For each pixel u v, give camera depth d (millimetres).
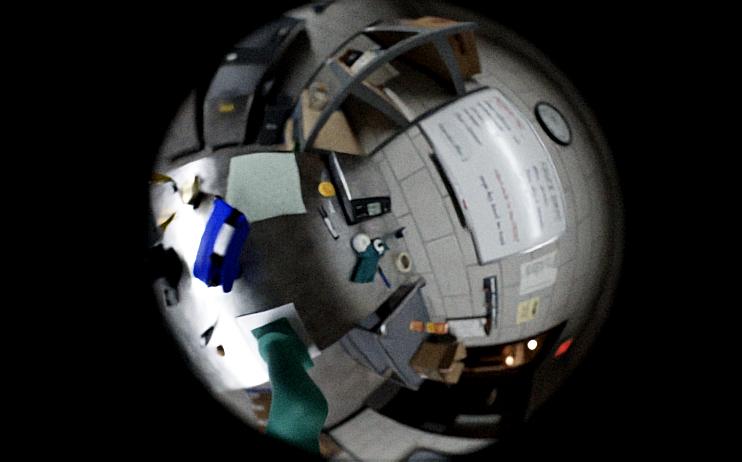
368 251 495
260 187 274
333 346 899
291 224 341
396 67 452
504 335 443
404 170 706
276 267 270
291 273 299
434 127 520
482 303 563
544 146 181
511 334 405
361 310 424
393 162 734
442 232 657
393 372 1156
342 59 271
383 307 965
